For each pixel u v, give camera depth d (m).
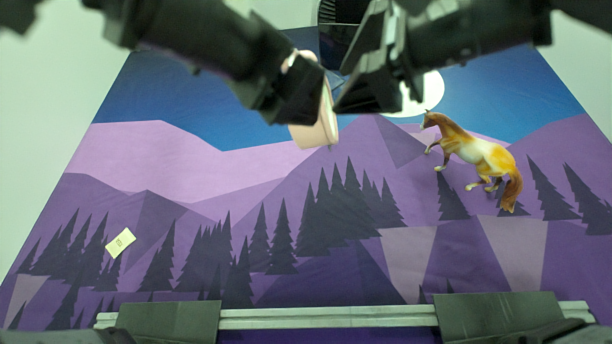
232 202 0.608
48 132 0.679
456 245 0.508
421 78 0.279
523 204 0.536
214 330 0.442
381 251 0.516
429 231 0.527
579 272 0.463
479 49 0.239
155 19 0.170
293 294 0.492
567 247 0.486
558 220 0.512
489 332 0.402
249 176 0.641
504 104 0.676
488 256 0.491
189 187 0.642
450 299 0.430
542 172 0.568
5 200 0.579
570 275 0.462
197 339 0.438
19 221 0.602
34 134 0.646
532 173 0.569
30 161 0.633
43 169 0.661
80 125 0.769
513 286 0.462
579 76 0.648
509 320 0.407
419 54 0.249
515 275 0.470
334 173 0.620
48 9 0.700
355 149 0.650
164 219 0.603
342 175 0.615
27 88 0.637
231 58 0.220
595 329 0.262
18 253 0.596
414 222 0.539
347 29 0.687
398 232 0.532
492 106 0.676
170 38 0.184
